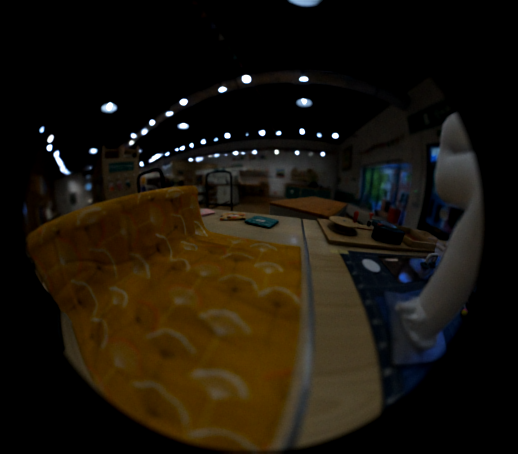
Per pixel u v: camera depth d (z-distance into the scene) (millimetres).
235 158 8648
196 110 3397
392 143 1686
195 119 4144
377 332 88
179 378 56
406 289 133
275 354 106
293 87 2176
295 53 918
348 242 376
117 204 175
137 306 137
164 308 156
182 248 350
